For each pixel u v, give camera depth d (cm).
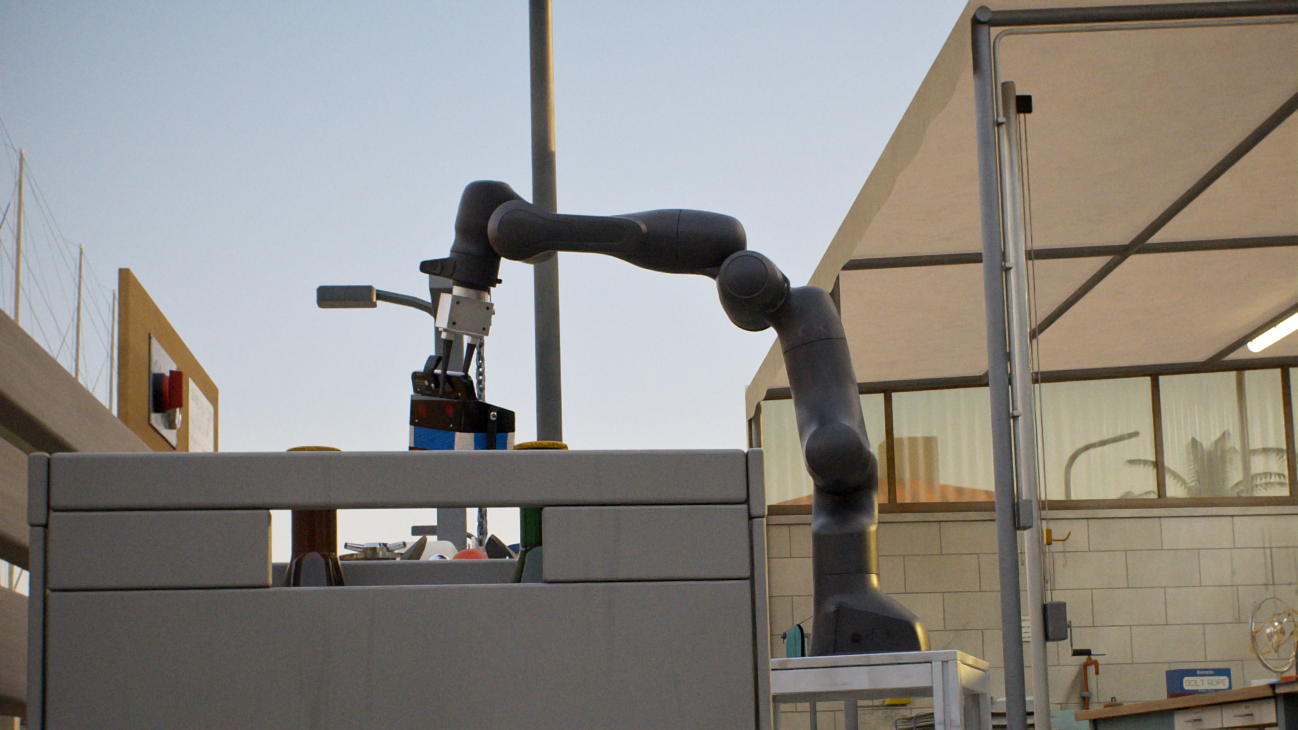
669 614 83.3
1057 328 1081.4
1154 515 1201.5
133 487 80.5
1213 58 668.0
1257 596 1203.1
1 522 117.5
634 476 83.9
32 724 78.6
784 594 1171.8
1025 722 579.9
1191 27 618.1
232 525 80.9
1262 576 1205.2
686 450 84.5
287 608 80.8
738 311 329.6
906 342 1073.7
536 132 608.2
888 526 1184.3
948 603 1181.7
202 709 79.7
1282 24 644.0
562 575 82.8
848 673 306.9
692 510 84.1
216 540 80.7
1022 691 580.5
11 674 111.7
